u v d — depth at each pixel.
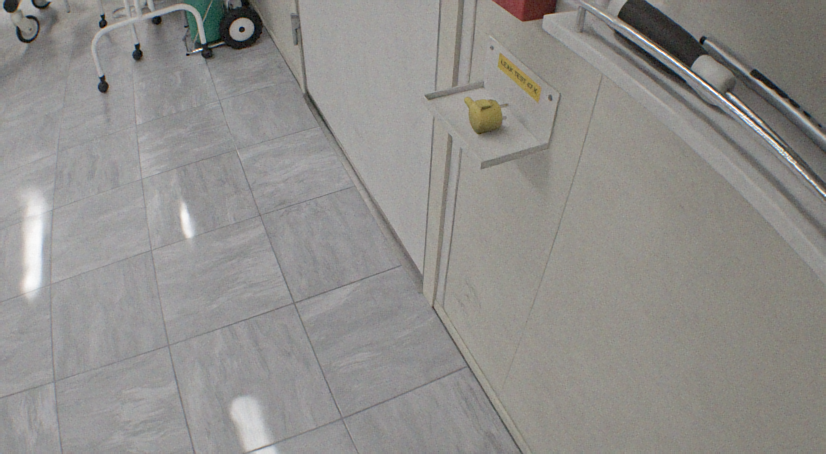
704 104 0.284
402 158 1.111
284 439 0.978
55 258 1.277
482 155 0.617
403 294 1.222
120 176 1.504
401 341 1.136
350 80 1.282
